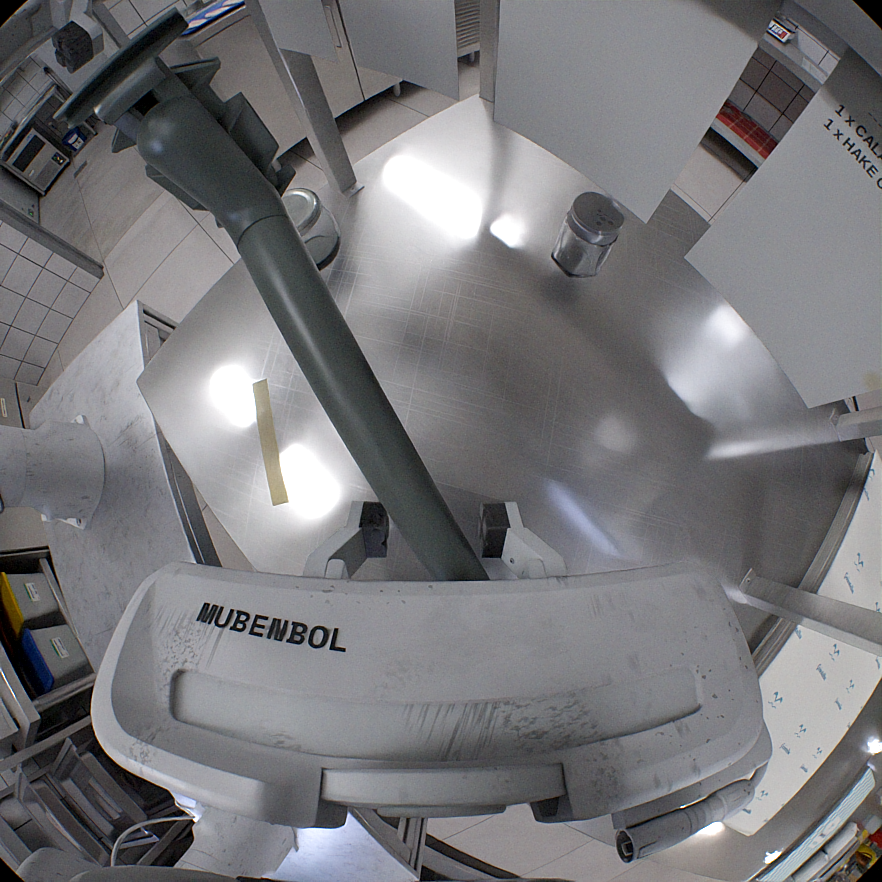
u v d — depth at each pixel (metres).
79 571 0.401
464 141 0.353
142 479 0.405
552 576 0.116
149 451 0.408
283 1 0.094
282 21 0.113
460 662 0.083
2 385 0.848
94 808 0.437
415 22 0.086
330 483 0.323
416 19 0.085
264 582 0.100
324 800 0.054
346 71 1.047
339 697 0.074
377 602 0.098
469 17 1.034
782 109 0.860
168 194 1.466
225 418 0.336
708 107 0.054
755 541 0.289
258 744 0.060
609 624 0.091
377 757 0.063
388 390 0.327
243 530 0.324
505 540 0.140
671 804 0.051
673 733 0.060
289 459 0.327
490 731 0.069
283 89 0.953
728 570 0.289
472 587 0.104
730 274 0.096
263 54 0.746
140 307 0.445
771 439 0.298
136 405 0.417
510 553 0.140
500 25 0.071
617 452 0.310
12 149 1.051
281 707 0.071
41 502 0.308
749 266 0.086
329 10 0.704
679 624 0.088
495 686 0.078
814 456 0.291
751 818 0.202
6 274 0.835
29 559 0.692
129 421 0.416
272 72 0.847
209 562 0.418
